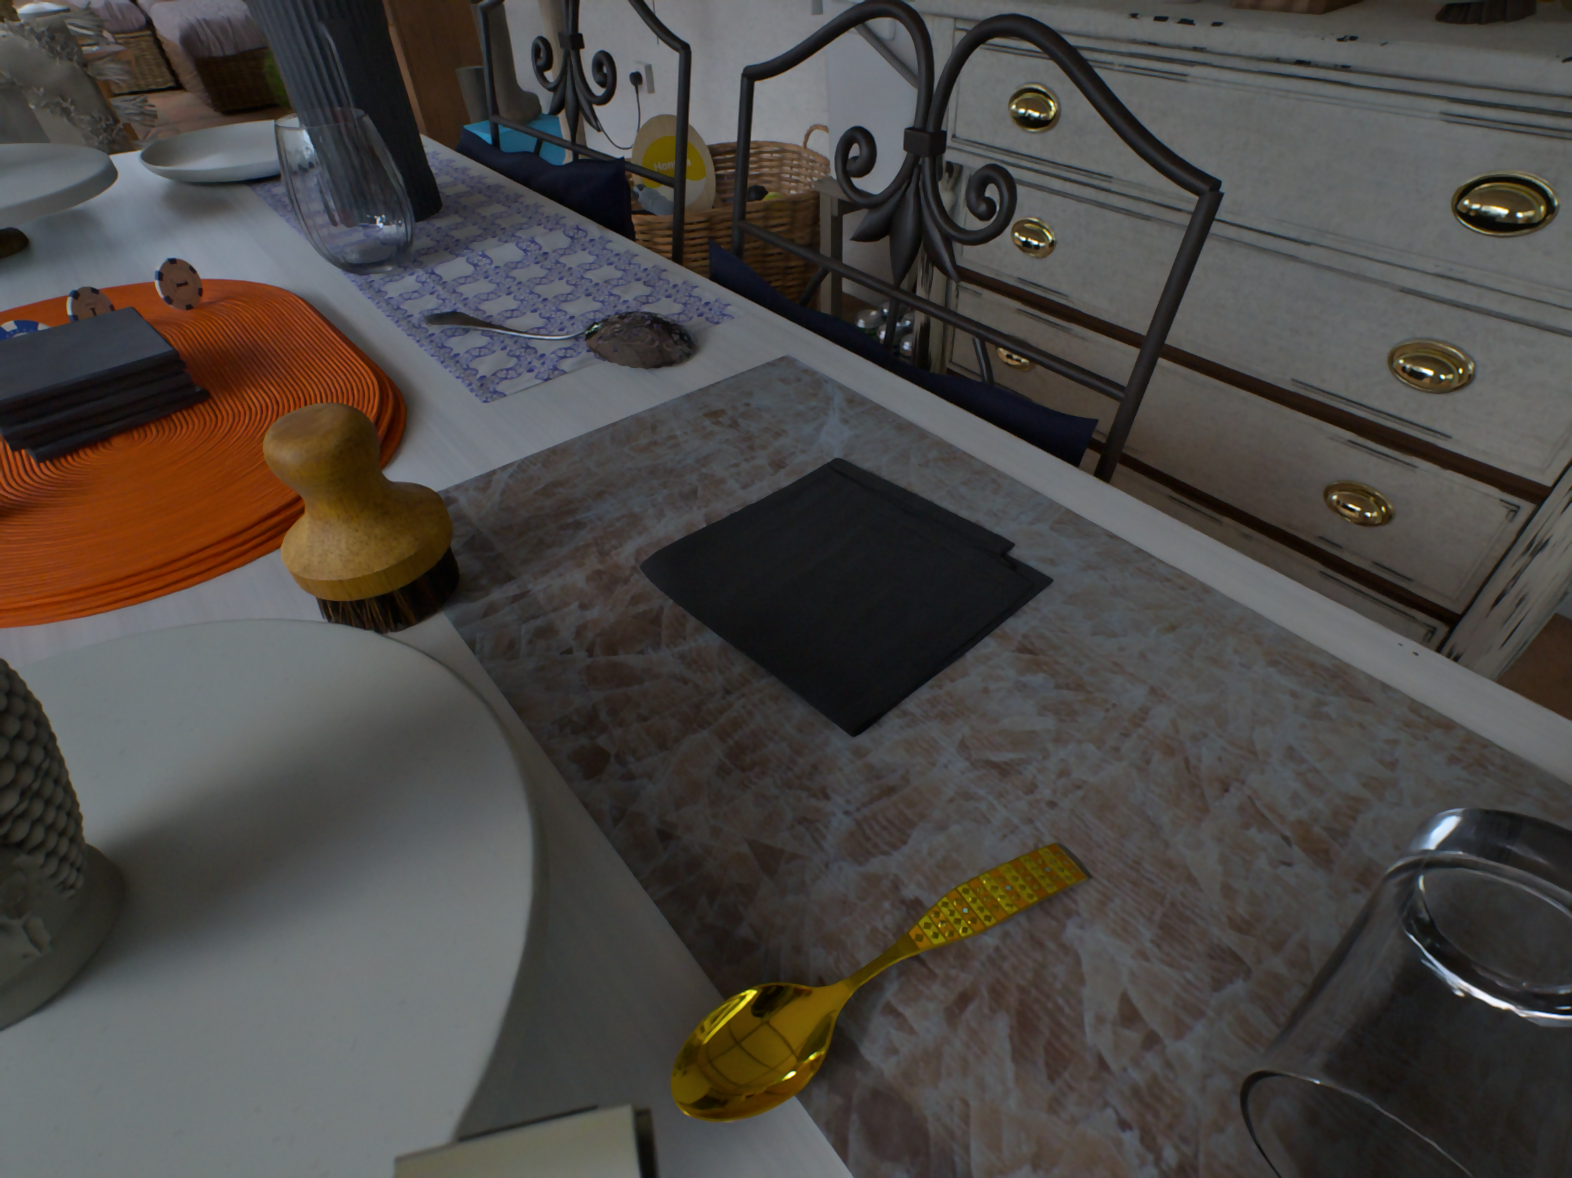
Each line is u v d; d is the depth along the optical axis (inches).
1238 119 37.07
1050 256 49.64
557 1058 10.25
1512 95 30.08
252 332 25.03
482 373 23.63
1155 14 37.59
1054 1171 9.21
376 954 8.79
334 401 21.73
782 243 30.37
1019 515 18.03
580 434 21.09
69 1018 8.41
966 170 51.62
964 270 55.89
